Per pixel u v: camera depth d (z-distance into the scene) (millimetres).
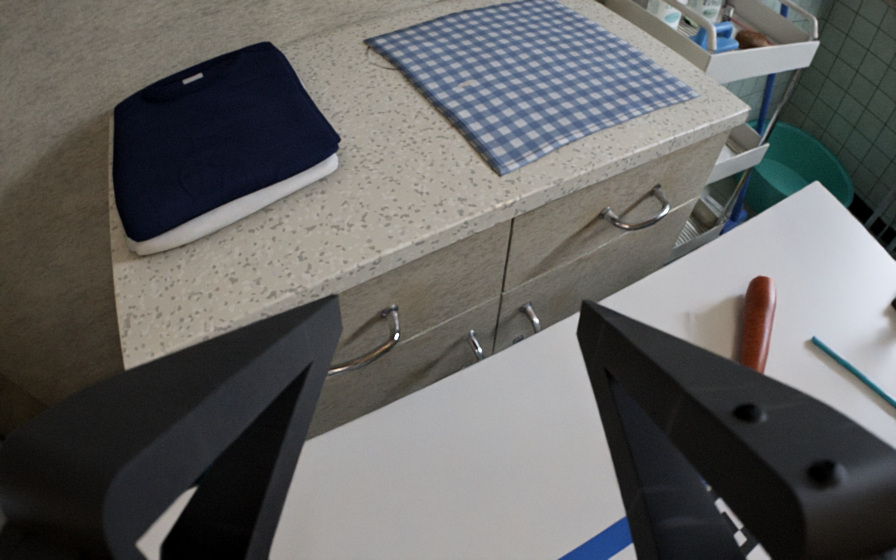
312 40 662
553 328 373
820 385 342
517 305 685
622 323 94
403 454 315
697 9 895
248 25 612
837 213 462
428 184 483
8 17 391
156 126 479
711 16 908
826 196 478
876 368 349
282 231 445
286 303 410
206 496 75
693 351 78
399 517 290
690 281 402
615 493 300
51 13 428
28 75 461
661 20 799
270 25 630
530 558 276
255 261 425
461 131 531
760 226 444
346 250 434
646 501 77
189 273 415
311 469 305
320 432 665
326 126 481
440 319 599
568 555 276
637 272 855
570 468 311
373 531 284
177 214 406
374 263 434
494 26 687
